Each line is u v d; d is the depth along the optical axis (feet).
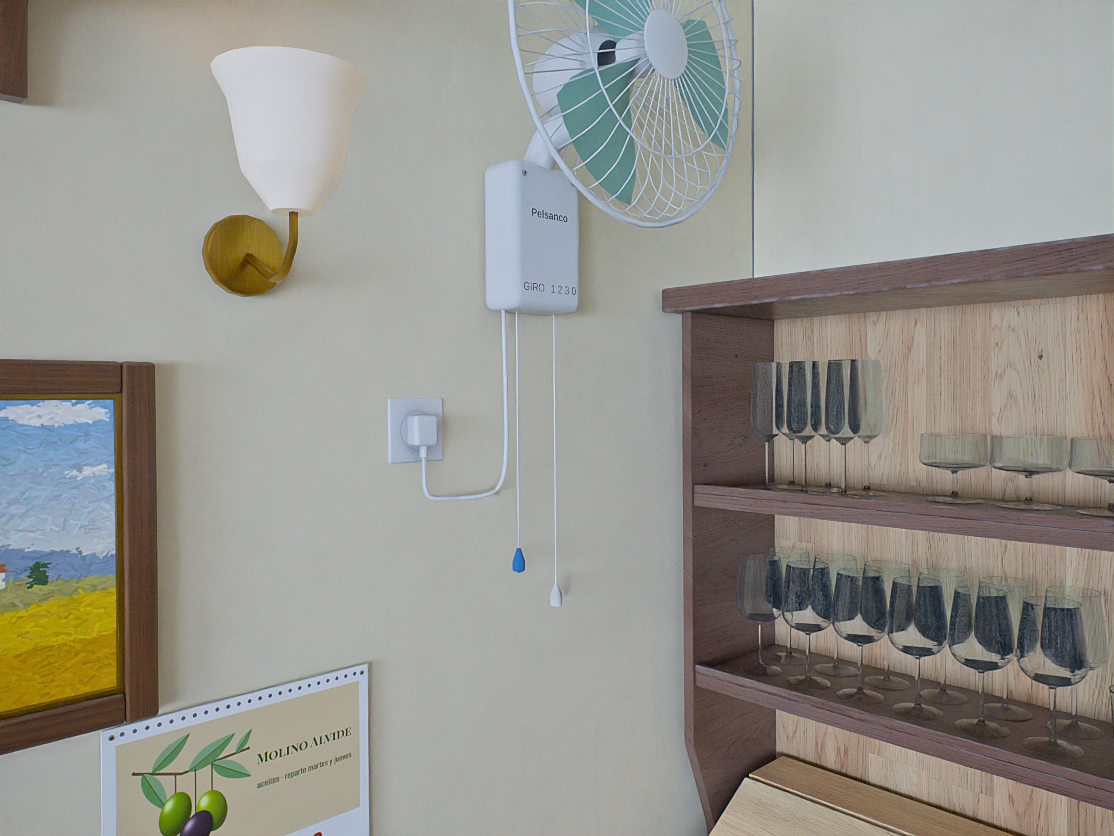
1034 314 4.215
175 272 3.012
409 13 3.667
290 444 3.308
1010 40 4.336
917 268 3.702
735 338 4.985
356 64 3.495
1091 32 4.083
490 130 3.973
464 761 3.893
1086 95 4.100
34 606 2.675
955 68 4.528
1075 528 3.391
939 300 4.229
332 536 3.433
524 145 4.116
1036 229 4.261
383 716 3.601
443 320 3.797
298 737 3.303
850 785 4.803
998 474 4.345
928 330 4.585
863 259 4.905
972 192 4.474
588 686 4.440
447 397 3.814
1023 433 4.259
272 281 2.964
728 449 4.945
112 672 2.830
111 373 2.787
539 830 4.211
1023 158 4.299
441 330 3.790
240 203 3.169
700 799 4.876
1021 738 3.831
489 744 3.992
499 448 4.021
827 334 5.004
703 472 4.785
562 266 3.944
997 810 4.382
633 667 4.679
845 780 4.864
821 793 4.708
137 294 2.927
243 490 3.183
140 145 2.932
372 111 3.546
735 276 5.307
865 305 4.437
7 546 2.625
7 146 2.670
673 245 4.892
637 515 4.694
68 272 2.785
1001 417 4.331
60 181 2.769
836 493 4.645
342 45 3.451
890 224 4.789
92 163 2.832
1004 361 4.316
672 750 4.913
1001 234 4.376
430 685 3.762
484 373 3.957
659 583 4.826
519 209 3.768
